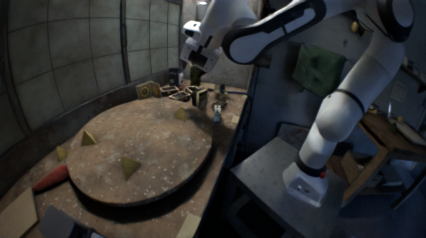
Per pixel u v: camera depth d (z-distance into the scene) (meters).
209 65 0.448
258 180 0.492
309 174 0.390
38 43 0.146
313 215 0.340
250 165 0.562
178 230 0.195
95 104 0.433
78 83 0.344
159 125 0.417
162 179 0.249
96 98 0.434
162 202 0.242
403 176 0.826
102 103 0.468
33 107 0.173
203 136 0.394
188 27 0.346
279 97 1.143
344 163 0.921
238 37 0.255
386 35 0.134
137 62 0.631
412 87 0.548
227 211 0.734
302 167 0.407
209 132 0.414
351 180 0.747
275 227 0.586
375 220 0.544
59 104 0.277
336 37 0.771
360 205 0.757
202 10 0.712
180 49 0.970
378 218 0.544
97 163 0.238
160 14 0.673
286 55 0.975
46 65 0.199
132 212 0.203
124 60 0.528
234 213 0.751
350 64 0.812
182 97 0.658
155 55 0.753
